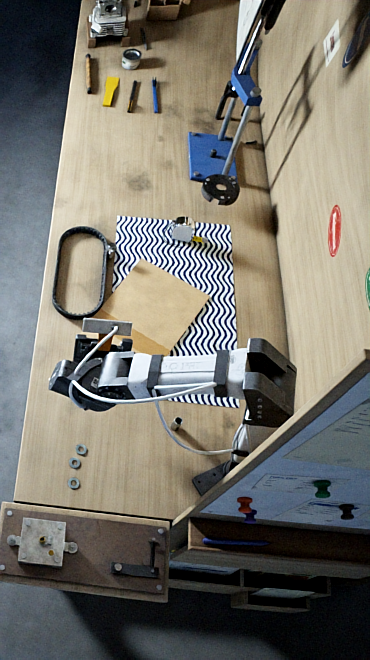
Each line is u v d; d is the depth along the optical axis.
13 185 2.681
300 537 0.978
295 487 0.754
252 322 1.277
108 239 1.389
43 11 3.295
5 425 2.173
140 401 0.746
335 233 1.032
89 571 1.059
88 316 1.291
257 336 1.261
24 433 1.187
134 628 1.856
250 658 1.799
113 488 1.130
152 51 1.708
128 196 1.446
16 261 2.493
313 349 1.107
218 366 0.761
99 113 1.588
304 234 1.189
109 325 0.935
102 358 0.980
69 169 1.493
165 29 1.748
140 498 1.120
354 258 0.950
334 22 1.212
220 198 1.348
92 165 1.497
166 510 1.108
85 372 0.892
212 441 1.163
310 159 1.179
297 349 1.192
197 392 0.810
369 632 1.810
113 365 0.861
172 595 1.894
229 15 1.750
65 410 1.205
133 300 1.306
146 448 1.162
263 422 0.796
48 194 2.649
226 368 0.754
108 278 1.341
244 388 0.726
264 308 1.291
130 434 1.176
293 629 1.828
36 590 1.918
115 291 1.318
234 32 1.720
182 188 1.453
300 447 0.614
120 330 0.935
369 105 0.981
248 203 1.427
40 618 1.881
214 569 1.440
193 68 1.666
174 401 1.203
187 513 0.985
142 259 1.354
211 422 1.181
